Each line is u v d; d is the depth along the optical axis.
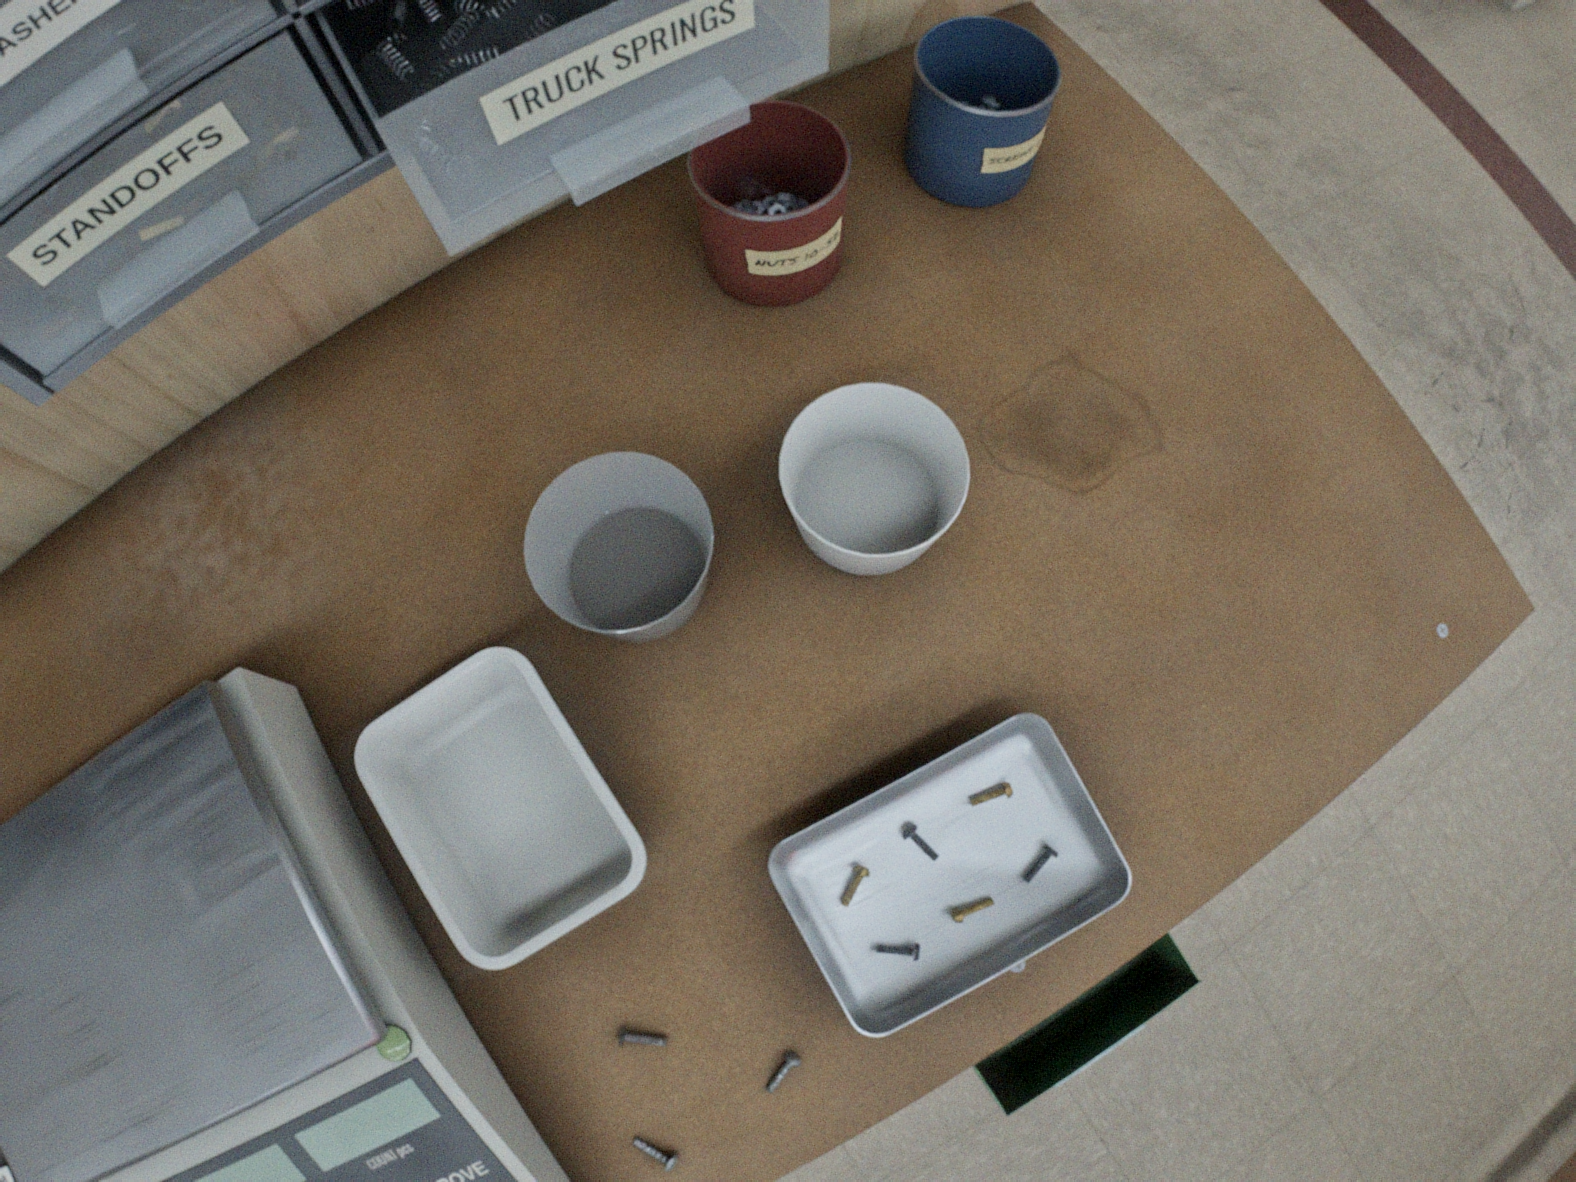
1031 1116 1.197
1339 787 0.423
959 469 0.423
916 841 0.407
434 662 0.449
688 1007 0.407
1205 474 0.464
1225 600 0.448
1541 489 1.410
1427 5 1.727
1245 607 0.447
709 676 0.445
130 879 0.343
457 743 0.438
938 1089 1.212
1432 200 1.567
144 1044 0.325
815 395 0.479
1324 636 0.442
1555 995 1.189
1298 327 0.486
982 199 0.498
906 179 0.512
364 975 0.352
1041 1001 0.404
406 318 0.497
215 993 0.331
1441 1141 1.144
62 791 0.353
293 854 0.353
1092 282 0.493
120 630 0.457
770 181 0.492
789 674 0.444
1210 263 0.496
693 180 0.419
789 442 0.422
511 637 0.451
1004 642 0.445
